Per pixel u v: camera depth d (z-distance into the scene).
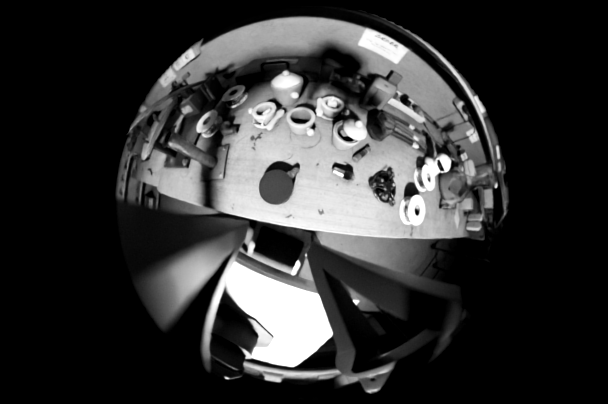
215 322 0.134
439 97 0.174
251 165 0.233
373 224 0.251
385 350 0.580
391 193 0.244
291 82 0.171
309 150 0.245
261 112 0.220
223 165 0.221
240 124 0.233
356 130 0.195
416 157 0.276
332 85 0.261
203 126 0.190
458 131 0.246
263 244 0.830
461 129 0.213
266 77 0.227
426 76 0.125
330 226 0.242
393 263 1.184
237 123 0.232
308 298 0.200
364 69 0.257
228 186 0.226
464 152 0.265
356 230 0.247
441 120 0.289
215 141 0.225
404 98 0.255
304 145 0.244
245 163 0.232
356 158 0.240
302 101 0.249
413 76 0.172
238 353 0.089
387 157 0.263
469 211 0.334
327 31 0.100
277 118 0.225
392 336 1.164
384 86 0.155
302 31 0.104
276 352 0.178
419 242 1.237
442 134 0.301
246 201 0.229
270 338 0.175
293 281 0.222
